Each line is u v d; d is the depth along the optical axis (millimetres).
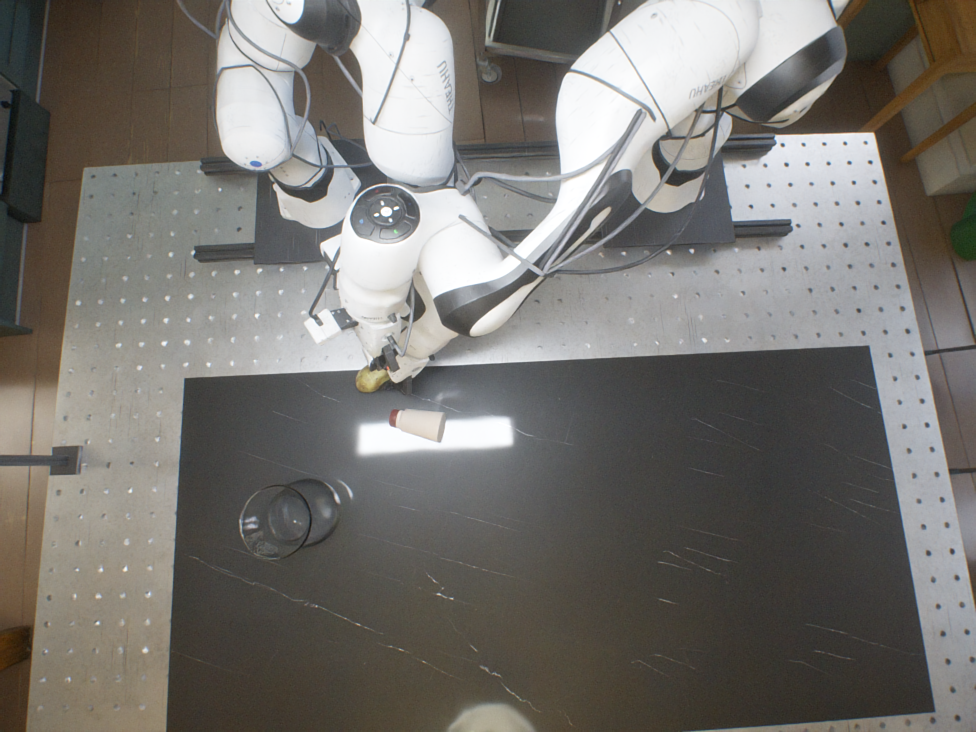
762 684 949
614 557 994
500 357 1074
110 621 975
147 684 953
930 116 1977
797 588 981
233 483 1022
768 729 936
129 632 971
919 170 2054
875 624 968
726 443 1035
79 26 2199
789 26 454
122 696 949
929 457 1032
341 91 2128
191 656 960
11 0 1957
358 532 1004
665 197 1055
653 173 1023
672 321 1088
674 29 420
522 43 1972
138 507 1016
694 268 1111
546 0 2011
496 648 963
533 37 1977
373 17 509
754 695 945
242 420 1046
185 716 940
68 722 940
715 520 1007
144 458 1035
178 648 963
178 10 2211
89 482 1025
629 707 942
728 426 1042
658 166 991
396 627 970
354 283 572
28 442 1849
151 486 1024
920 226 2007
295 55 659
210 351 1077
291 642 965
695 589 982
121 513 1014
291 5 482
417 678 953
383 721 938
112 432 1045
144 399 1058
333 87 2132
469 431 1041
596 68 453
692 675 952
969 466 1827
